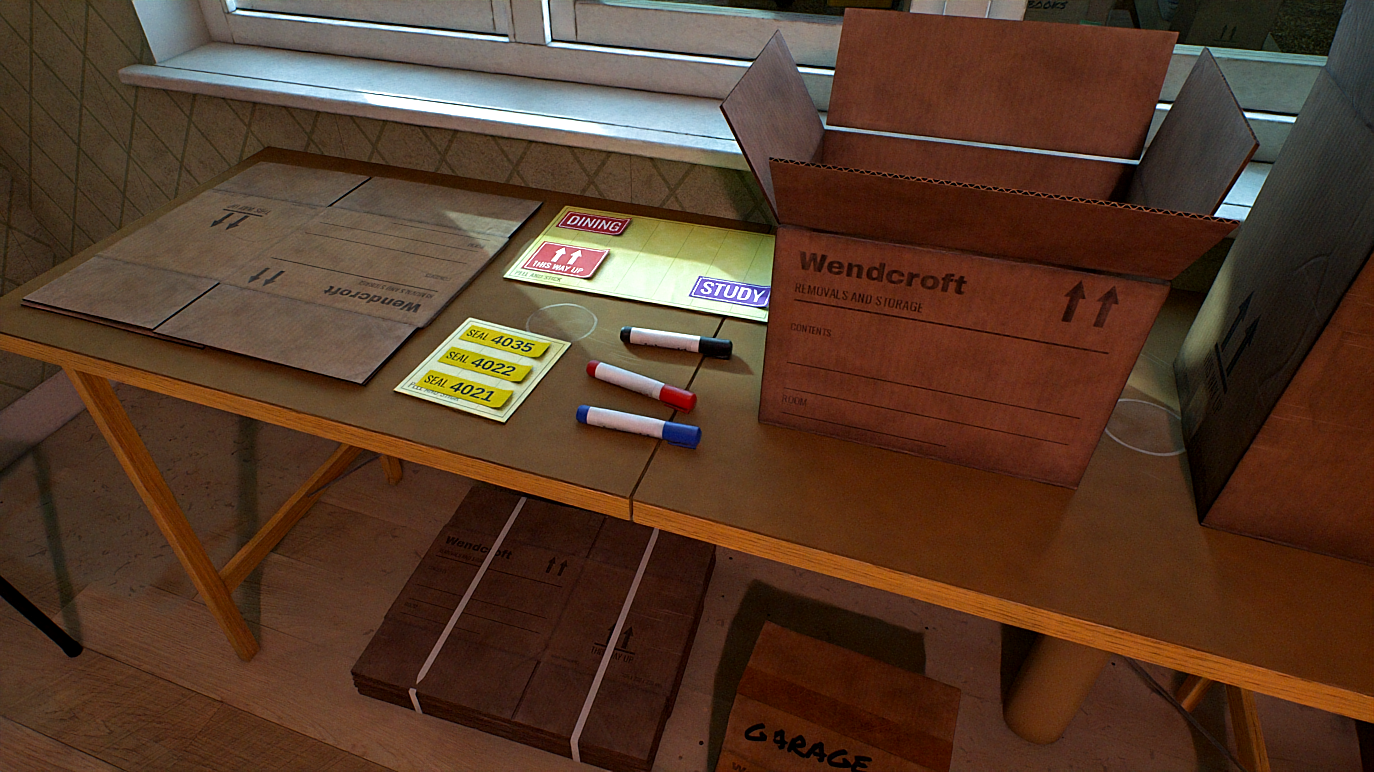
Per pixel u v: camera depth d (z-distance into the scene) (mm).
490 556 1568
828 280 708
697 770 1313
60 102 1571
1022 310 666
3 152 1727
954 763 1315
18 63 1546
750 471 783
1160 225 532
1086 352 670
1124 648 656
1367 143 584
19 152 1708
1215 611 654
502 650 1411
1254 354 688
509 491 1793
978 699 1399
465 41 1345
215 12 1485
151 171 1601
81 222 1781
